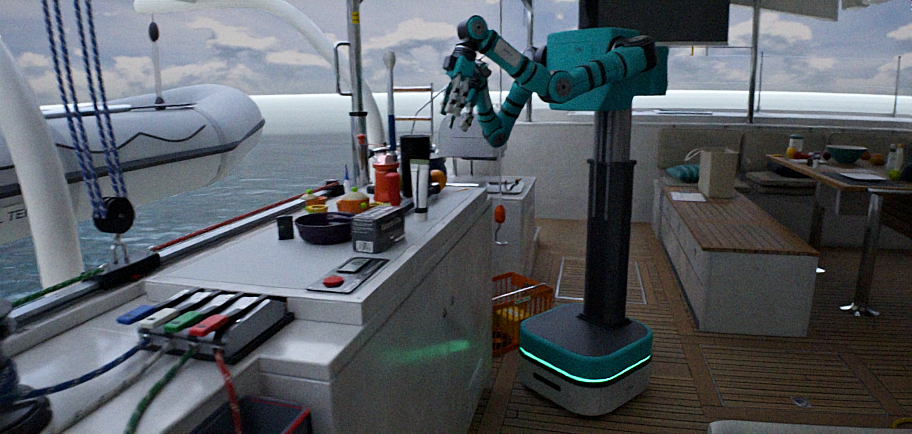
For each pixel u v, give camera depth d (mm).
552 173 4910
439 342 1343
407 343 1099
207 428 664
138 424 607
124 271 986
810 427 1663
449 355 1449
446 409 1440
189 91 3395
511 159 4973
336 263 1071
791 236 2677
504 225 2890
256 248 1181
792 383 2099
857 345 2380
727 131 4433
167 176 2239
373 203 1475
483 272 1880
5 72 1009
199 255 1186
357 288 932
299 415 695
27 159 1015
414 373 1152
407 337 1097
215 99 2889
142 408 629
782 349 2393
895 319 2629
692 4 4312
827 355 2307
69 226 1078
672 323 2715
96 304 913
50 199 1040
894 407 1867
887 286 3096
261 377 796
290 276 997
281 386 790
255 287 945
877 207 2619
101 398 643
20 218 1596
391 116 2029
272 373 790
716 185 3657
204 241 1231
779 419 1865
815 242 3426
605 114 1951
